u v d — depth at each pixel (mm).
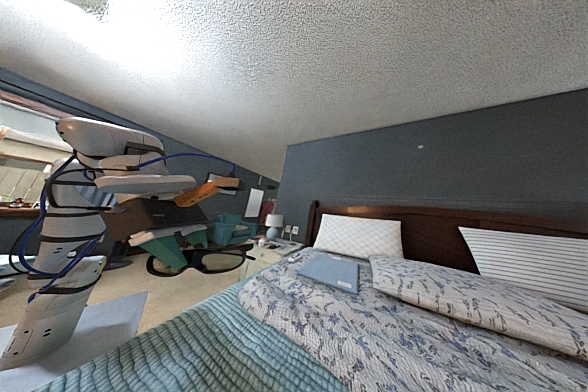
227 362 269
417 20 604
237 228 2443
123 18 691
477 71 780
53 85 1185
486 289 449
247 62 847
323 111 1197
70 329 374
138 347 284
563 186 763
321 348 301
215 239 2256
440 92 925
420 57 739
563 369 301
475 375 274
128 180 151
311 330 339
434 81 857
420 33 645
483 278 540
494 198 872
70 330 375
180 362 264
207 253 183
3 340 365
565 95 844
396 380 252
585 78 765
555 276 568
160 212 174
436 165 1057
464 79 829
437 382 247
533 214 786
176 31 724
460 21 595
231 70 907
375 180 1240
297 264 753
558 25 581
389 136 1283
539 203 786
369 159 1316
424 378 253
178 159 2091
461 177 972
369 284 604
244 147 2086
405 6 568
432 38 658
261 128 1542
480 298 412
